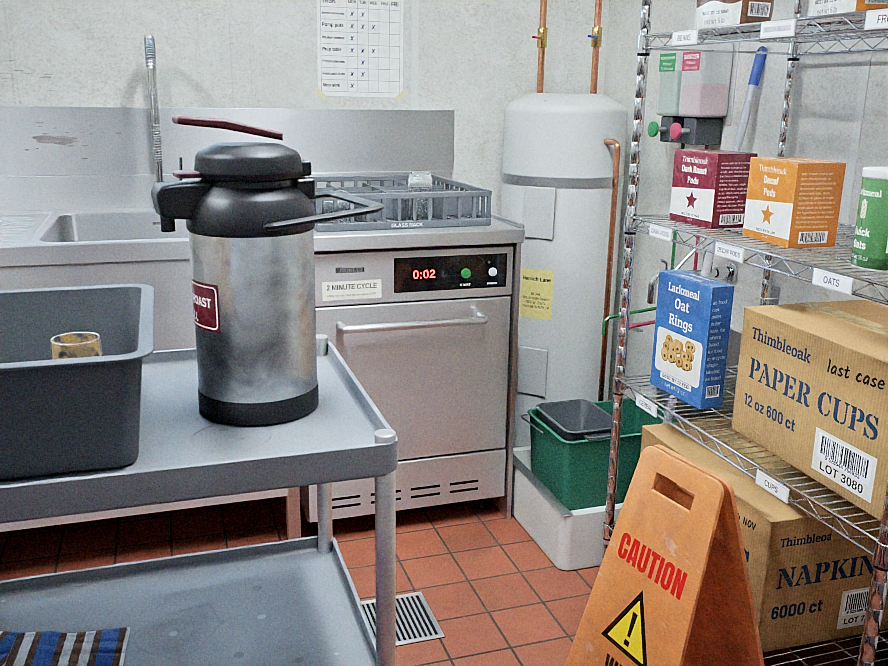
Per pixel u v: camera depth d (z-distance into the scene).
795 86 2.103
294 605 1.308
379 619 1.038
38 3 2.445
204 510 2.657
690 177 1.911
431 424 2.473
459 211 2.379
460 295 2.396
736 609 1.615
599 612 1.690
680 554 1.539
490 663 1.964
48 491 0.868
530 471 2.558
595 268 2.731
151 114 2.363
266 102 2.708
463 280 2.386
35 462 0.915
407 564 2.371
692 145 2.569
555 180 2.633
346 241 2.227
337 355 1.295
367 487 2.462
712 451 1.800
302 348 1.084
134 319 1.226
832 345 1.530
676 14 2.600
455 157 2.947
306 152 2.782
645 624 1.585
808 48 2.088
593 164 2.630
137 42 2.550
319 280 2.260
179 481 0.908
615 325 3.091
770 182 1.680
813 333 1.579
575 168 2.621
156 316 2.133
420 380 2.426
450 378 2.454
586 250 2.699
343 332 2.261
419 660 1.971
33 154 2.538
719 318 1.907
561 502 2.367
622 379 2.162
